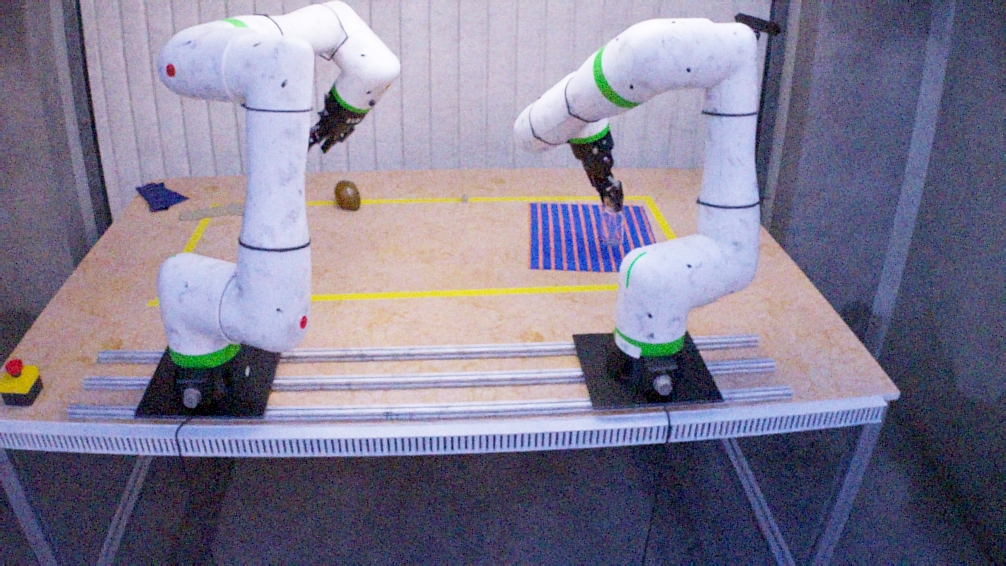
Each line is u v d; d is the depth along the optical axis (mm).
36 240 2387
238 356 1394
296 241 1211
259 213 1181
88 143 2489
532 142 1622
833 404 1431
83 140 2482
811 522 2329
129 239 2015
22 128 2200
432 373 1472
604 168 1791
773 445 2683
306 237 1237
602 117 1430
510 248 2006
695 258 1379
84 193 2532
